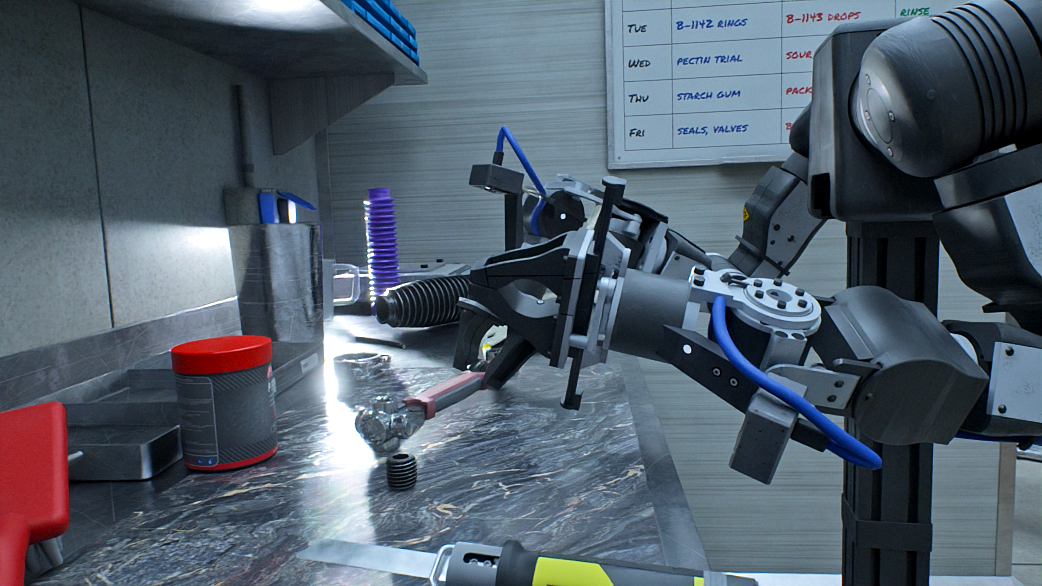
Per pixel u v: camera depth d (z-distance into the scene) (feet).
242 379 1.814
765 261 2.574
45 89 2.949
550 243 1.555
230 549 1.390
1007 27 1.403
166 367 3.038
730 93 5.501
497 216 5.826
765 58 5.446
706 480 5.913
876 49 1.533
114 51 3.391
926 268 1.985
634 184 5.690
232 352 1.790
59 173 3.015
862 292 1.566
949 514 5.752
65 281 3.034
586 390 2.491
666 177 5.659
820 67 2.086
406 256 5.938
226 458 1.810
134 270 3.499
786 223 2.527
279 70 4.711
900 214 1.853
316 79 5.008
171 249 3.817
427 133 5.802
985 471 5.685
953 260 1.625
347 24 3.637
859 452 1.166
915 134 1.475
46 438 1.446
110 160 3.343
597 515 1.482
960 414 1.402
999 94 1.417
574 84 5.644
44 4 2.955
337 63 4.561
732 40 5.454
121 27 3.448
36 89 2.900
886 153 1.649
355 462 1.853
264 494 1.661
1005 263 1.478
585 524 1.442
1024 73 1.393
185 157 3.974
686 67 5.510
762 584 5.880
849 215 1.882
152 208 3.658
